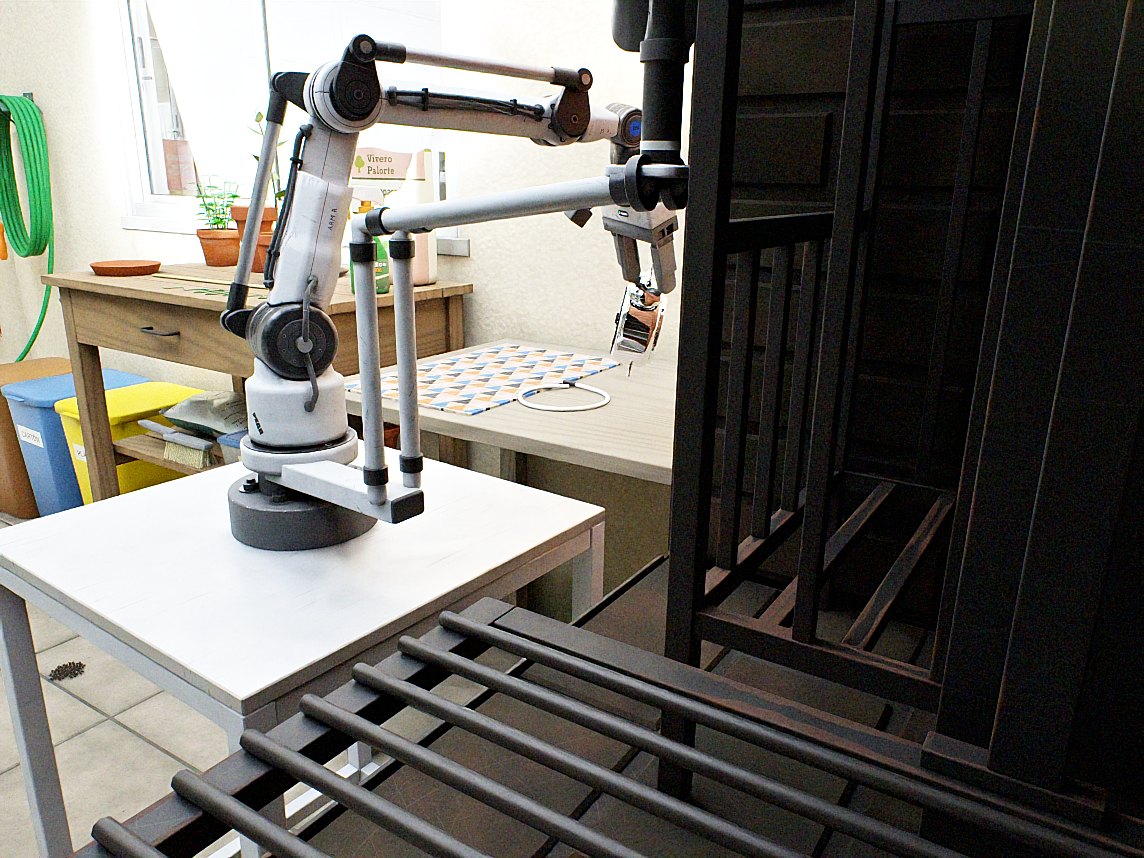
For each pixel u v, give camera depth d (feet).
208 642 2.326
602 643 1.322
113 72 8.670
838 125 2.155
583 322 6.244
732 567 1.675
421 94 2.870
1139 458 0.943
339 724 1.091
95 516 3.153
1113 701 1.017
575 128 3.171
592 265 6.091
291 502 2.914
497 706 1.929
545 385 4.997
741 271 1.511
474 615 1.399
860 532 1.913
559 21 5.775
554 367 5.559
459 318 6.693
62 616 2.656
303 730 1.104
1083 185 0.911
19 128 9.142
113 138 8.849
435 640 1.322
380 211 2.278
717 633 1.498
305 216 2.798
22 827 5.082
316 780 0.985
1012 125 1.938
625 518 6.457
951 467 2.204
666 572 2.596
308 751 1.079
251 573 2.728
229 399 7.430
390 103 2.836
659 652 2.164
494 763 1.744
